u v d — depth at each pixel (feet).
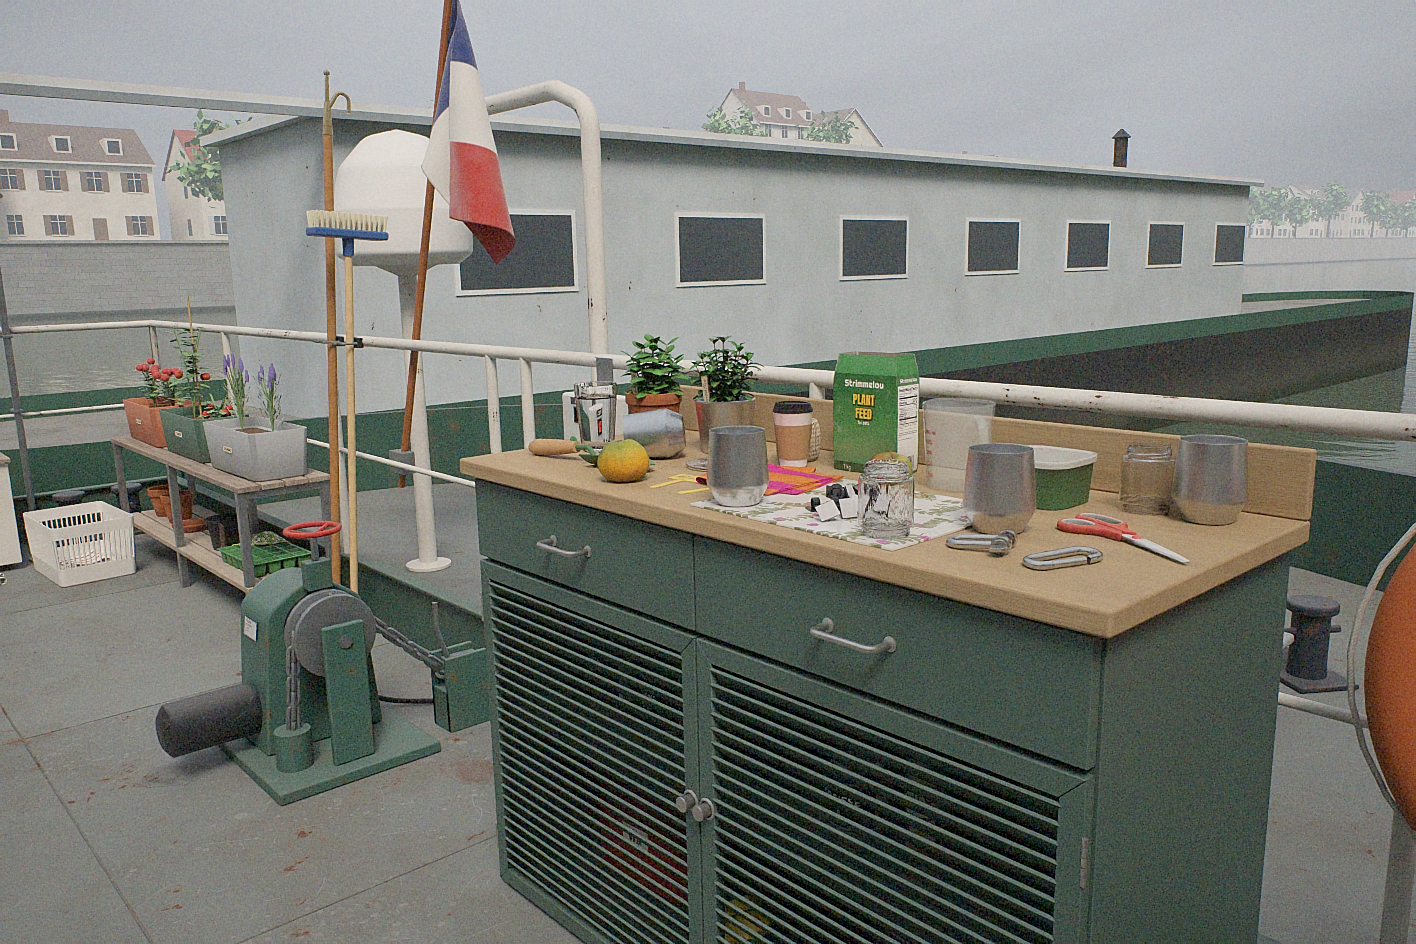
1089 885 3.657
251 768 8.300
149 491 15.059
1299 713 9.069
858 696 4.264
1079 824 3.577
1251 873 4.657
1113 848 3.705
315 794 8.040
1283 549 4.228
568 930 6.325
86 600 13.081
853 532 4.324
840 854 4.492
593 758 6.028
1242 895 4.618
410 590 11.179
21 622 12.295
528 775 6.811
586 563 5.561
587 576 5.572
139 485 16.436
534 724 6.470
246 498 11.459
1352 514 12.493
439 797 7.963
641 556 5.194
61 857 7.260
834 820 4.495
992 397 5.539
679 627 5.130
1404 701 3.983
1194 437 4.477
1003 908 4.456
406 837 7.410
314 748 8.612
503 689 6.430
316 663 8.223
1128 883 3.825
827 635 4.159
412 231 12.656
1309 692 9.464
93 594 13.323
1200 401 4.765
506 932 6.320
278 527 13.671
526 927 6.363
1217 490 4.259
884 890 4.295
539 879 6.755
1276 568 4.383
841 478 5.410
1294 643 9.702
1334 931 6.154
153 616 12.398
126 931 6.418
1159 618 3.710
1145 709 3.731
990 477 4.184
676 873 5.361
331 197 11.200
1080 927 3.644
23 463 15.815
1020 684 3.671
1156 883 3.990
